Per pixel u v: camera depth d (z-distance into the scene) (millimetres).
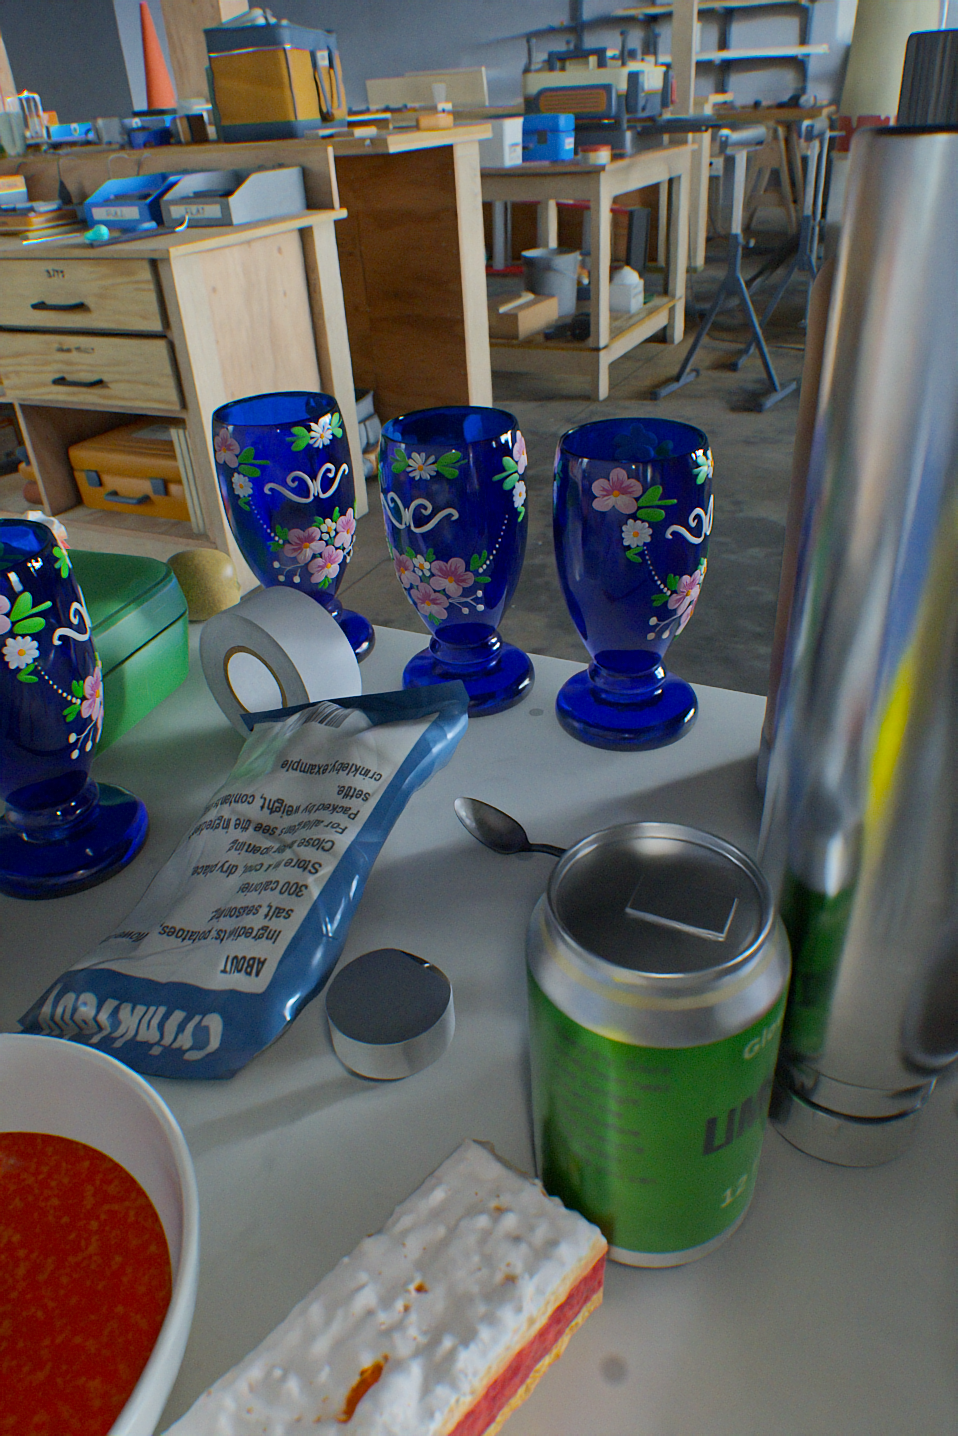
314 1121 331
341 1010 324
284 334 2454
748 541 2552
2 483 2873
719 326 4749
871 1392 252
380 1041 312
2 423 2986
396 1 9725
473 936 400
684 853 256
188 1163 244
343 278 3155
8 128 2998
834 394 209
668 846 259
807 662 235
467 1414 230
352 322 3221
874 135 183
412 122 6365
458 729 434
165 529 2475
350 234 3068
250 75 2635
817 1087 291
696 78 8944
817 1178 303
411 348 3176
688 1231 263
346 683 493
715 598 2286
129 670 529
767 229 7634
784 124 7041
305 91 2704
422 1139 323
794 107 7023
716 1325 269
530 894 419
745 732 512
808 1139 303
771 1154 311
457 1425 228
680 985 220
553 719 532
